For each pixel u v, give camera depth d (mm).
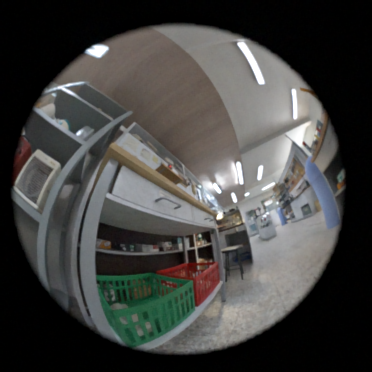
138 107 991
